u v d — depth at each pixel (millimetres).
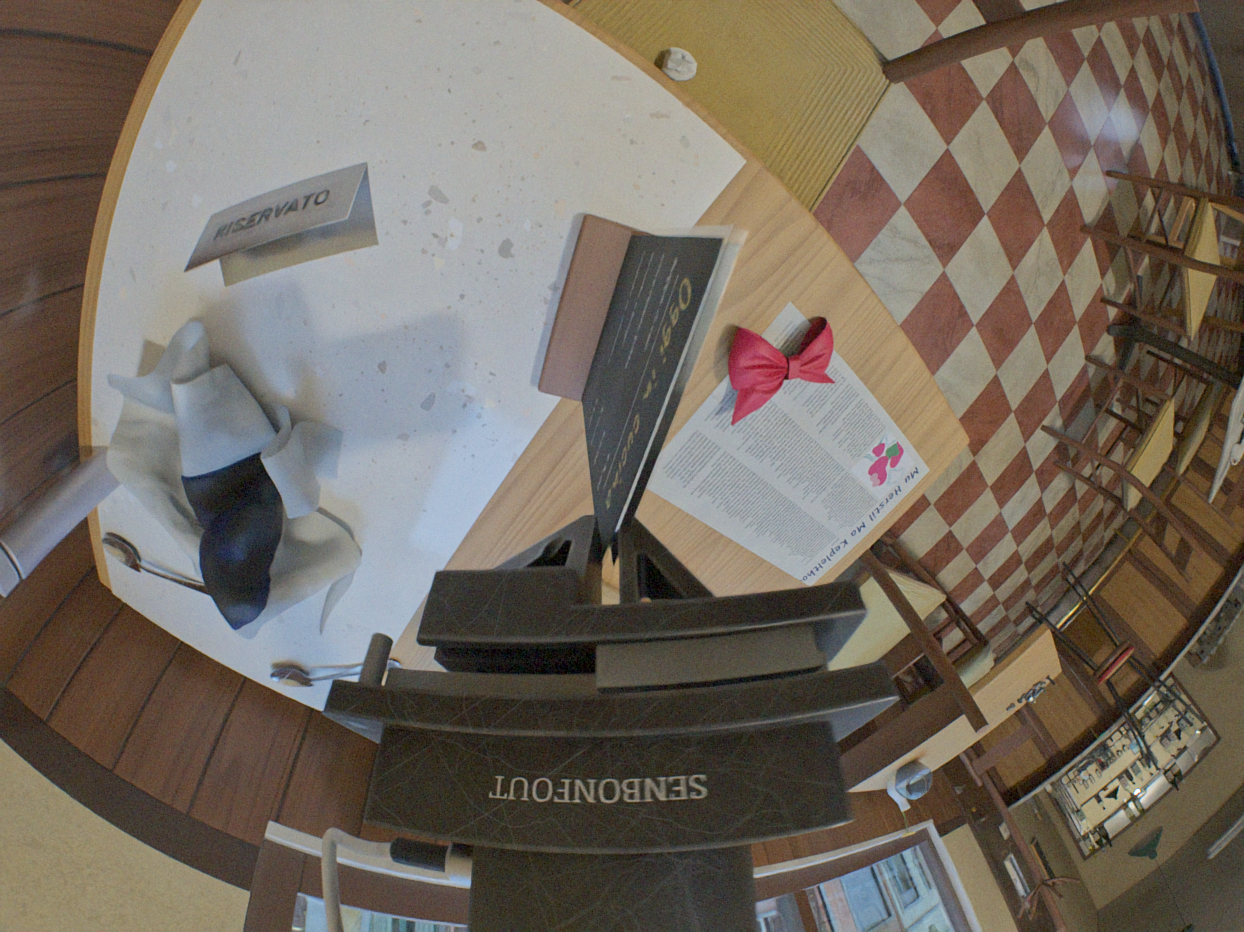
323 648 377
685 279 109
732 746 58
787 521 355
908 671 1721
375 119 174
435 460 285
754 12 341
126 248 167
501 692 72
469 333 245
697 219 227
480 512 311
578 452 298
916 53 313
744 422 301
